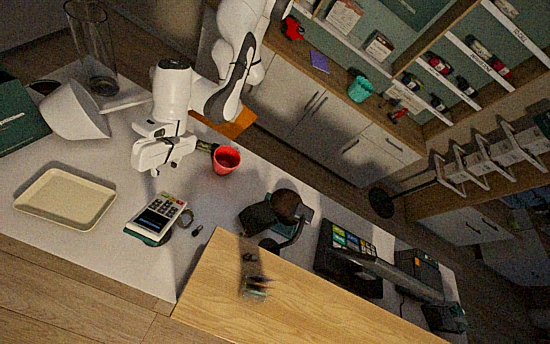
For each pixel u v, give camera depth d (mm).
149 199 741
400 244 1192
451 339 1041
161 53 2280
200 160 894
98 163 723
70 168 682
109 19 2184
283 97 1931
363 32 1731
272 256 669
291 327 599
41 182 628
